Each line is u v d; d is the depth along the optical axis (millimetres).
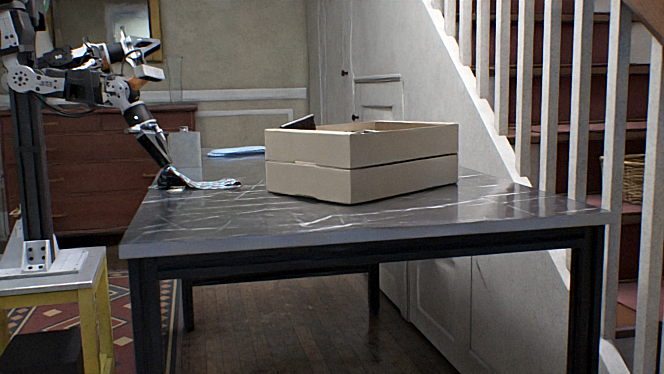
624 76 1227
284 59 4250
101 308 1856
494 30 2253
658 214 1149
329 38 3629
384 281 2800
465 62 1911
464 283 1945
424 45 2149
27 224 1612
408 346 2261
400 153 1258
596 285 1093
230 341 2342
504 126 1710
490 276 1754
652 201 1145
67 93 1408
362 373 2057
